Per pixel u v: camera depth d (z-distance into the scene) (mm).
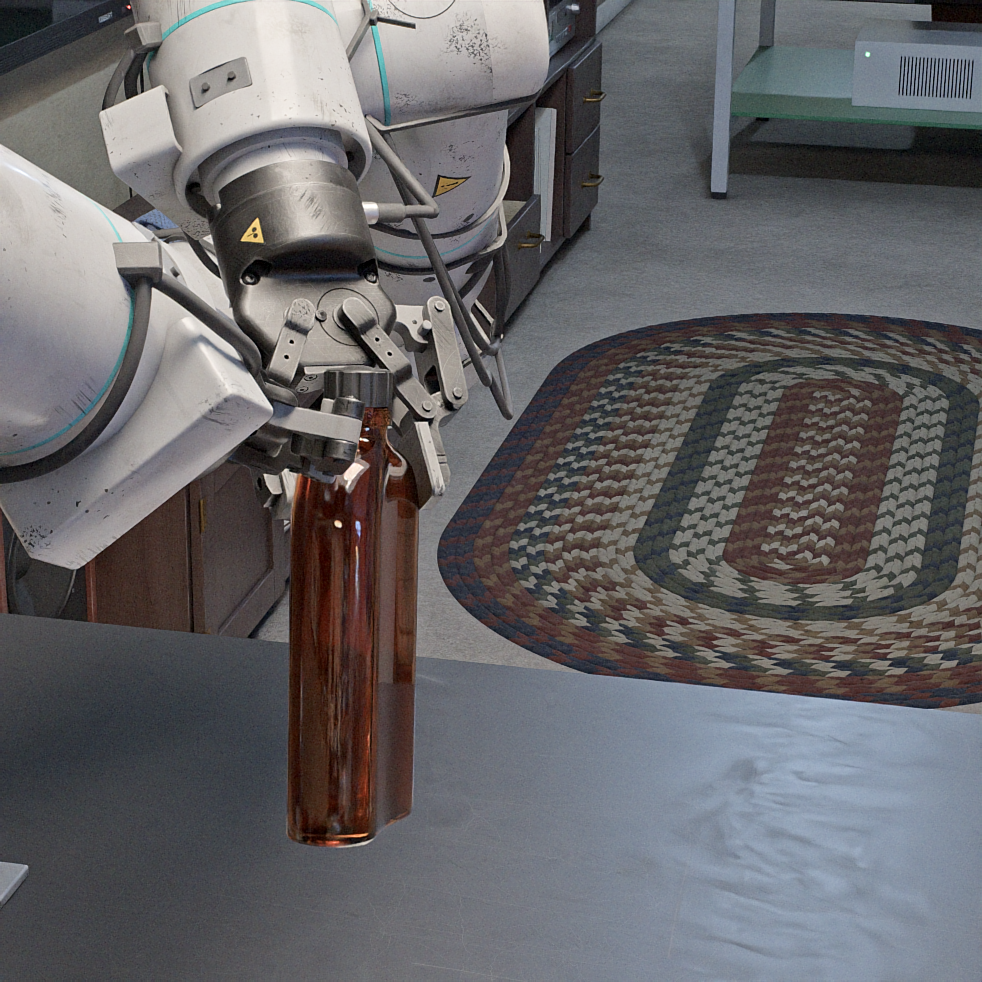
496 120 1418
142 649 2148
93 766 1941
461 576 4288
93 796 1894
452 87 1353
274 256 1184
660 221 6603
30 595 3442
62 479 876
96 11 4060
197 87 1209
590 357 5461
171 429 865
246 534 3837
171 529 3597
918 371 5392
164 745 1976
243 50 1207
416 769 1942
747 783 1926
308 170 1199
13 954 1680
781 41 9082
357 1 1328
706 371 5380
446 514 4571
